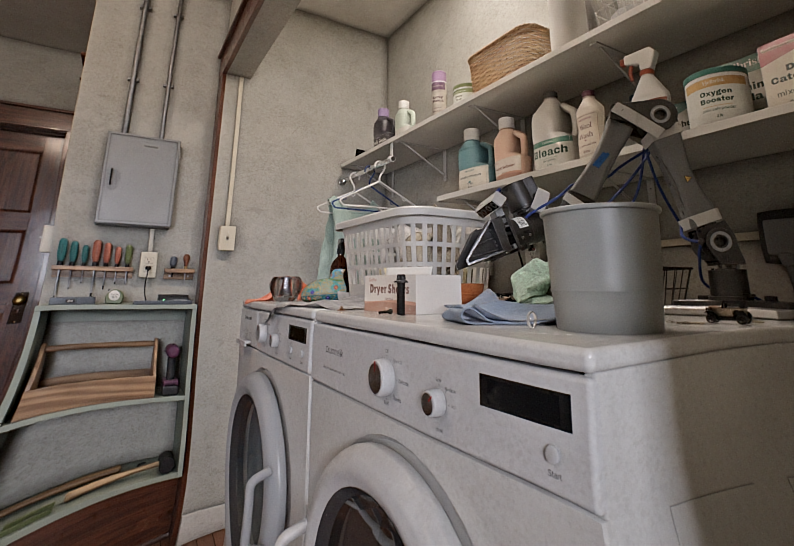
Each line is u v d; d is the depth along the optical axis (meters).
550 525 0.415
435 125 1.910
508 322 0.636
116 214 2.028
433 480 0.580
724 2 1.062
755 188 1.107
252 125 2.419
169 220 2.130
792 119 0.854
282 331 1.161
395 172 2.681
